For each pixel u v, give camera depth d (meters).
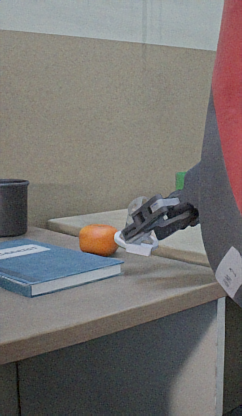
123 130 1.436
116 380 1.004
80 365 1.069
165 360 0.925
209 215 0.309
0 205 1.071
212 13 1.658
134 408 0.975
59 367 1.112
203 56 1.634
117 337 0.999
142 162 1.482
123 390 0.993
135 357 0.971
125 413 0.991
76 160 1.339
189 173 0.801
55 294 0.747
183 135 1.583
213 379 0.861
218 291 0.816
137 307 0.710
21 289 0.736
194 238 1.096
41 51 1.267
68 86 1.320
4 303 0.701
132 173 1.459
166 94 1.536
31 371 1.178
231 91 0.315
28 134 1.249
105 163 1.399
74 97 1.332
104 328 0.673
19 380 1.210
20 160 1.236
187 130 1.594
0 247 0.914
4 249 0.902
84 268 0.807
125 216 1.317
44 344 0.614
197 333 0.881
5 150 1.210
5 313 0.666
